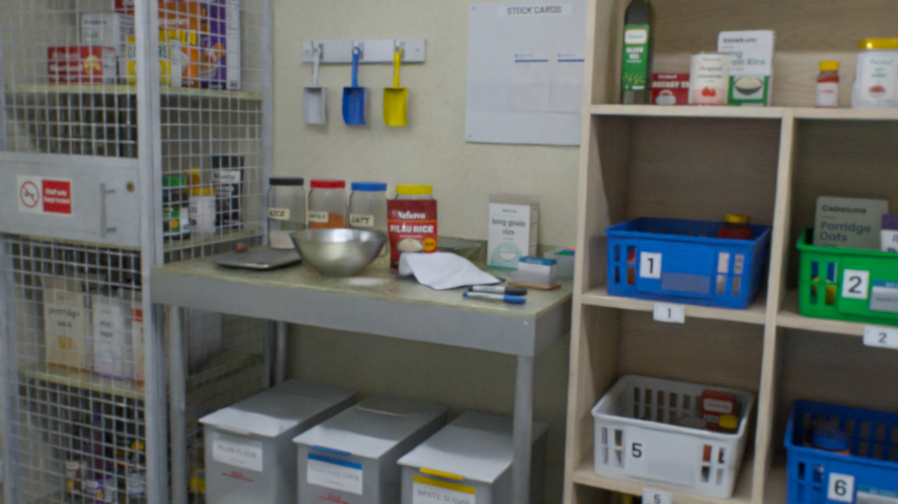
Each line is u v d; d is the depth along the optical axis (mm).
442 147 2347
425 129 2362
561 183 2217
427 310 1807
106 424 2858
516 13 2203
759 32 1860
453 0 2282
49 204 2273
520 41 2208
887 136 1884
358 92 2407
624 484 1838
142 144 2113
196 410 2818
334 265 1996
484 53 2253
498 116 2257
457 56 2296
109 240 2197
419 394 2470
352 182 2336
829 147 1935
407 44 2334
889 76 1600
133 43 2099
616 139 1991
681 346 2127
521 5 2195
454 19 2288
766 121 1984
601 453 1869
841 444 1804
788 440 1728
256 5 2546
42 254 2319
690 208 2079
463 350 2394
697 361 2115
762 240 1739
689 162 2067
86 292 2435
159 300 2118
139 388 2319
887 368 1939
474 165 2313
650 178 2110
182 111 2710
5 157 2321
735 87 1895
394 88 2340
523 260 1998
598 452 1873
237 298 2015
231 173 2545
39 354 2593
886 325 1608
